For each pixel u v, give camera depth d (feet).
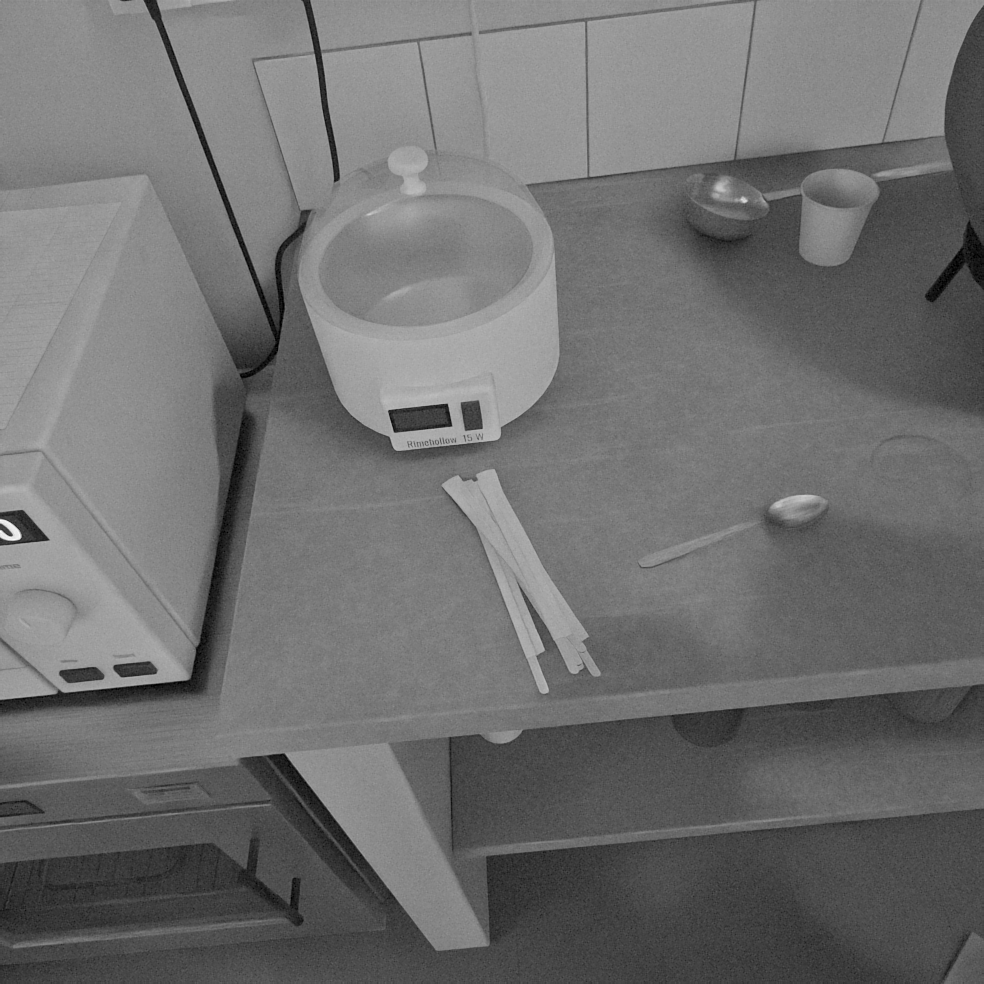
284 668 1.729
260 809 2.445
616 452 2.016
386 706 1.657
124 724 2.262
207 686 2.312
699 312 2.306
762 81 2.554
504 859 4.161
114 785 2.251
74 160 2.624
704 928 3.894
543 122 2.608
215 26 2.351
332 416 2.178
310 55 2.411
